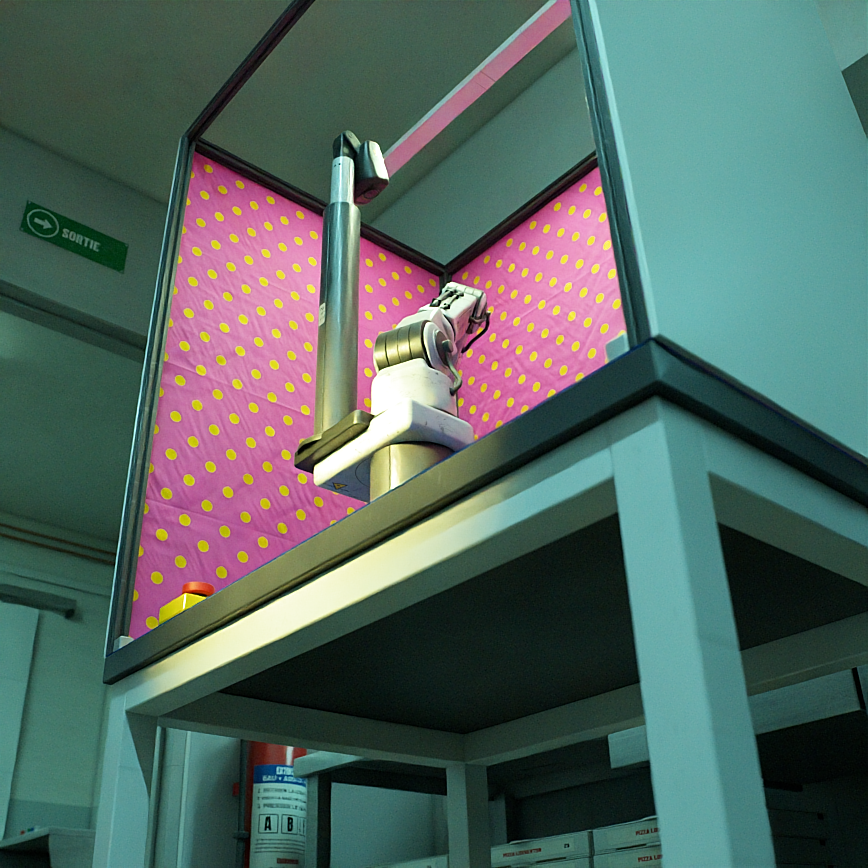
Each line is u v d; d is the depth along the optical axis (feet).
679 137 2.615
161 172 9.098
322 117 8.600
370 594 2.638
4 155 8.395
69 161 8.865
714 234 2.493
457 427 3.514
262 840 6.978
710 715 1.716
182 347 4.778
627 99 2.478
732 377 2.216
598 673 3.896
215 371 4.858
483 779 4.713
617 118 2.387
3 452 13.651
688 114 2.740
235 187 5.487
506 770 7.546
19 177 8.414
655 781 1.755
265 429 4.925
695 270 2.317
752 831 1.663
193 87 8.239
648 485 1.991
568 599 3.130
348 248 4.212
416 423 3.379
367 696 4.080
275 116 8.566
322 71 8.154
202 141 5.369
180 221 5.014
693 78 2.906
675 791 1.715
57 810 14.023
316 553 2.850
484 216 8.279
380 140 8.867
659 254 2.217
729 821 1.631
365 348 5.672
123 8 7.512
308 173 9.197
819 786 6.085
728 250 2.513
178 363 4.722
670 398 2.074
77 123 8.519
